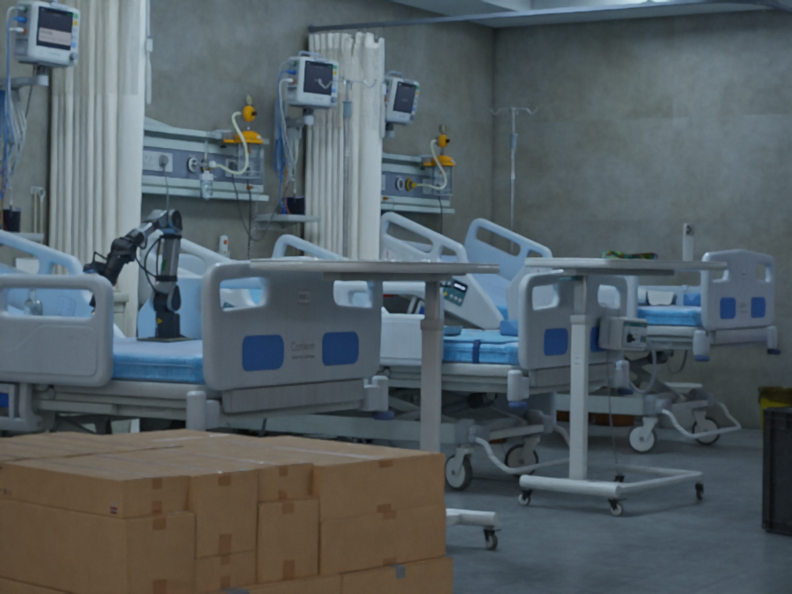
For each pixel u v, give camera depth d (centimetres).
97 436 388.8
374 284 574.6
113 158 737.4
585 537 583.7
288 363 532.8
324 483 342.9
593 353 717.2
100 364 515.9
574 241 1065.5
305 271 491.5
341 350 557.1
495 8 1012.8
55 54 696.5
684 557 545.3
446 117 1045.0
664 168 1034.3
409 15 1006.7
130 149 733.4
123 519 310.1
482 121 1082.7
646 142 1040.3
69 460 342.3
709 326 826.3
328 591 341.2
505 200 1090.3
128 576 309.4
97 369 516.5
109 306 515.8
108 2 735.9
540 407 769.2
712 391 1019.5
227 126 863.0
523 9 1027.2
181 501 320.0
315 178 912.4
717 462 822.9
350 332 561.4
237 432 863.1
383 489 355.0
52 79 751.8
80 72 745.1
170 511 318.3
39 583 327.3
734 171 1011.6
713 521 625.8
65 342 522.7
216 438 401.6
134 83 732.8
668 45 1032.5
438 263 516.2
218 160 847.6
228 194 848.3
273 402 526.6
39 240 716.4
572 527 606.2
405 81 930.6
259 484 333.7
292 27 908.2
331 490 344.3
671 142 1031.9
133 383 518.3
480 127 1080.7
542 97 1076.3
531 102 1080.3
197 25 841.2
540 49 1076.8
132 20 800.7
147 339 594.9
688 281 1026.9
